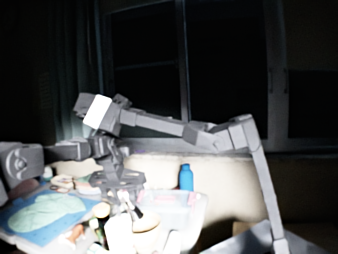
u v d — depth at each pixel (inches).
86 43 50.71
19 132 71.49
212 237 56.55
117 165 19.89
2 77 69.84
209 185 53.86
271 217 14.83
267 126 50.32
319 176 45.54
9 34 65.15
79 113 17.51
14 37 64.51
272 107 48.95
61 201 43.49
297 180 47.31
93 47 53.08
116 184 19.68
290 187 48.09
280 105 48.03
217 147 13.91
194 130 14.24
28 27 61.70
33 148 7.00
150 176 58.15
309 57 42.20
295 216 48.89
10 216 35.77
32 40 62.00
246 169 50.44
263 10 45.06
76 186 52.71
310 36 41.17
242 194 51.86
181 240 29.77
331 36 39.63
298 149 48.56
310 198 47.03
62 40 51.01
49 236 30.99
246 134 14.10
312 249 21.14
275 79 47.25
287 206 49.08
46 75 62.38
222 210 54.17
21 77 66.28
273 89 48.10
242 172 50.85
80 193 48.77
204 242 57.58
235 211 53.21
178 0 50.08
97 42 51.08
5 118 73.08
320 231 42.23
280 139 49.45
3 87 70.51
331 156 43.75
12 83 68.35
